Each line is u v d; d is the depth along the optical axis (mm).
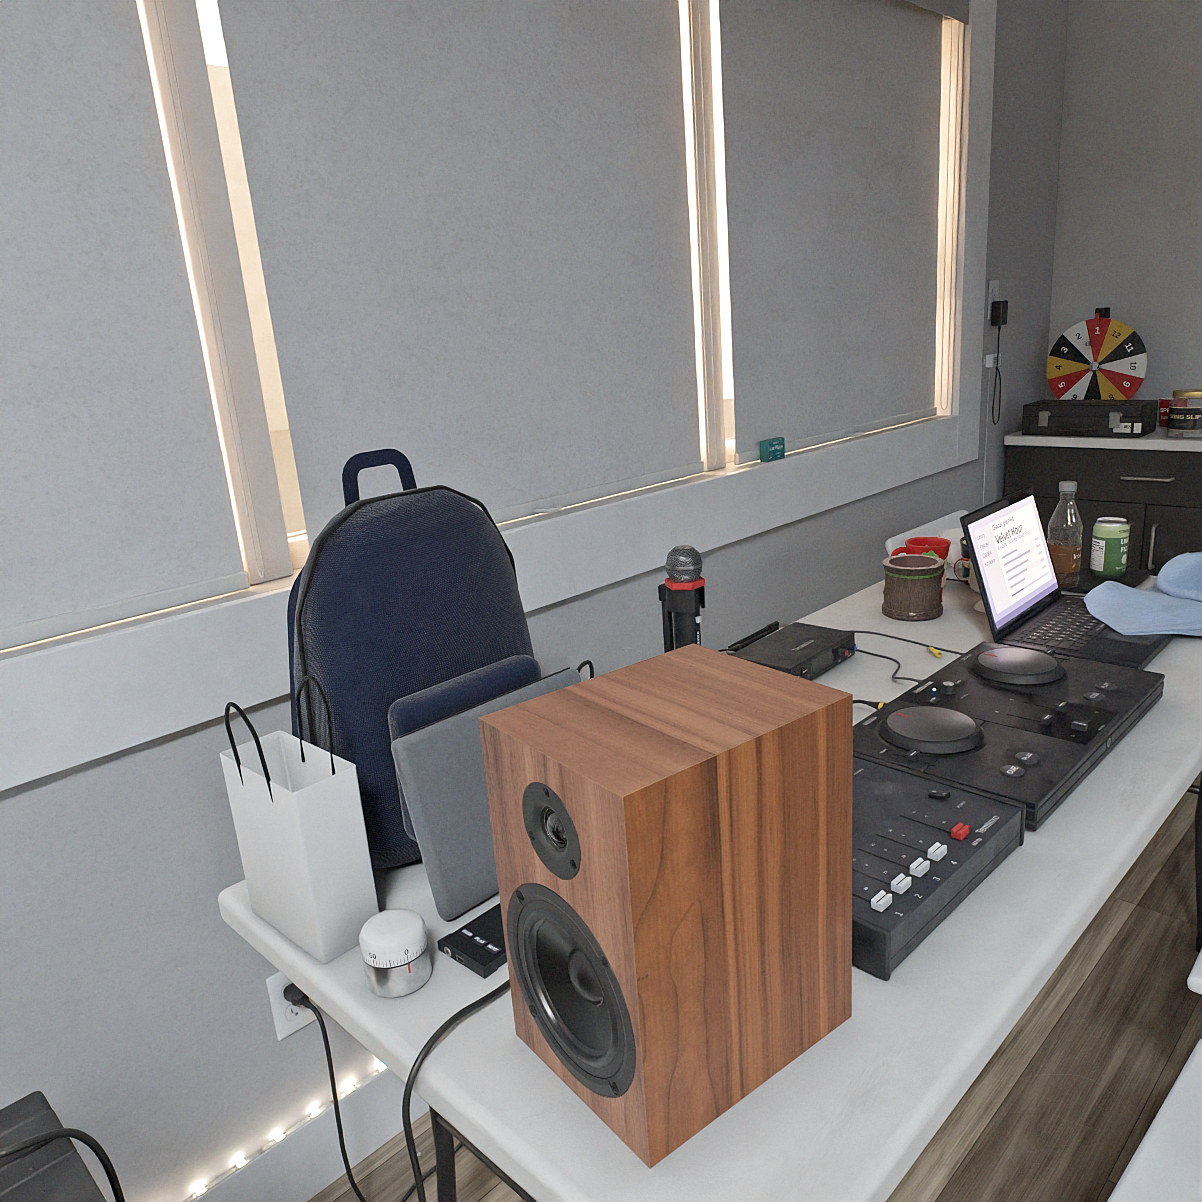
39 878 1167
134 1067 1290
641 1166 678
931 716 1242
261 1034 1424
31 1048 1190
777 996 733
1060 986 1863
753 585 2173
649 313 1858
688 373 1968
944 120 2571
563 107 1632
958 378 2728
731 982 694
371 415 1452
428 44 1431
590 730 691
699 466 2024
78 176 1114
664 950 641
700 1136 699
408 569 1009
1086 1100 1597
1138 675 1363
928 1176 1479
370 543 990
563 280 1689
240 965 1382
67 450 1148
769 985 724
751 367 2100
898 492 2605
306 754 986
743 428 2110
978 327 2763
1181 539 2723
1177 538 2730
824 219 2218
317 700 1008
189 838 1297
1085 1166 1476
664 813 617
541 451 1708
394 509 1022
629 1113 680
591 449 1798
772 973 723
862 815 1024
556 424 1725
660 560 1894
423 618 1021
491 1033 817
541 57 1584
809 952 749
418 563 1017
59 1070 1219
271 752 1012
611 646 1856
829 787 725
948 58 2524
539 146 1608
